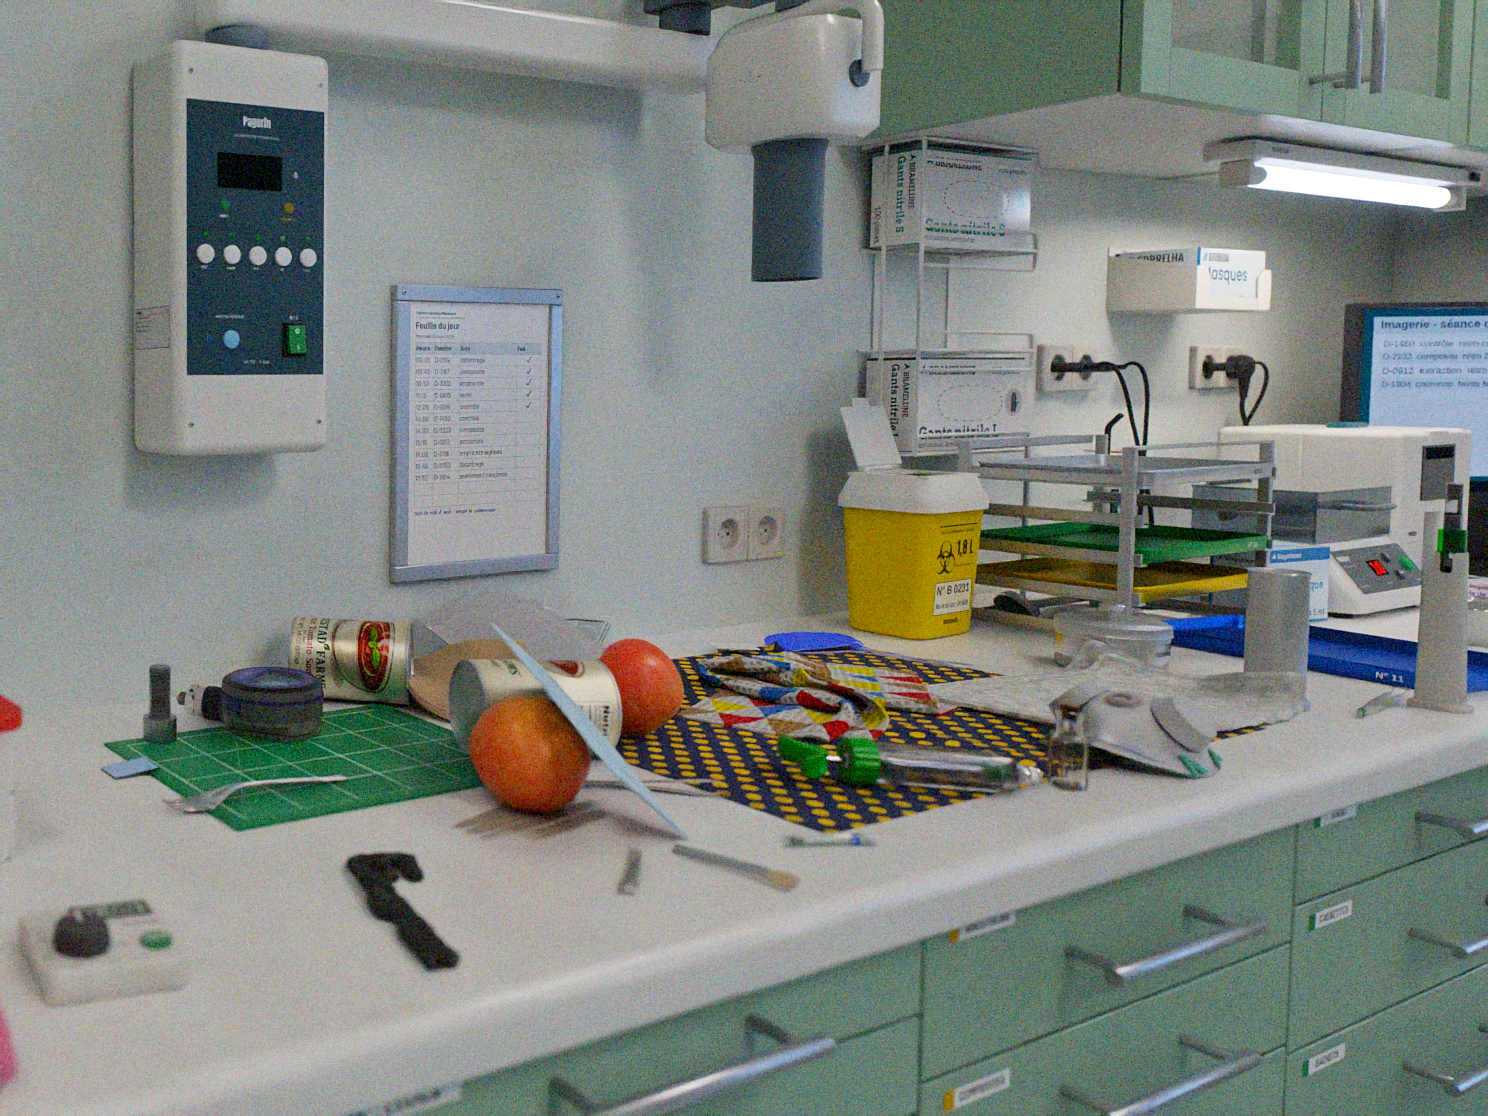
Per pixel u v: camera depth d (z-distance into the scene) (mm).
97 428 1159
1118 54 1286
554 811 880
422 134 1300
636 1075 699
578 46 1273
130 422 1173
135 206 1149
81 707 1165
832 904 727
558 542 1392
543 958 659
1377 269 2185
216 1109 546
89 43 1137
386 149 1282
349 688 1160
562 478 1405
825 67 1181
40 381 1132
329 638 1168
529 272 1370
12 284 1117
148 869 782
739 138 1253
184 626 1208
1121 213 1846
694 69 1343
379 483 1298
